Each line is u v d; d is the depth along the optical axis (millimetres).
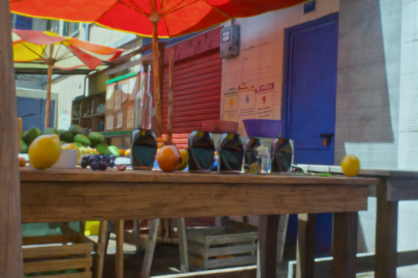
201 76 5891
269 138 3414
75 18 4552
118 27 4916
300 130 4254
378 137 3455
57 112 11672
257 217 4611
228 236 3177
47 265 2523
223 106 5259
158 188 1105
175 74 6505
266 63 4646
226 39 5112
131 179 1050
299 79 4308
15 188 449
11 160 445
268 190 1289
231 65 5175
